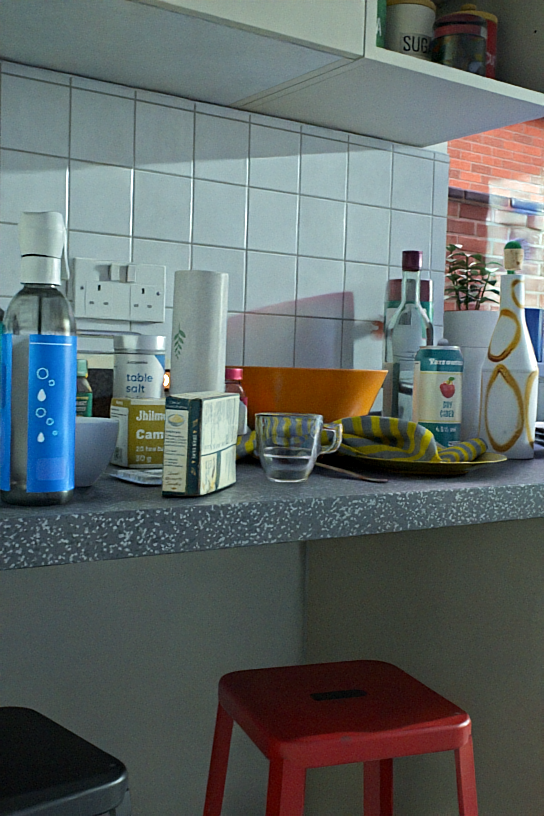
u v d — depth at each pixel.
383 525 0.888
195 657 1.505
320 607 1.547
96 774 0.883
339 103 1.440
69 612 1.380
